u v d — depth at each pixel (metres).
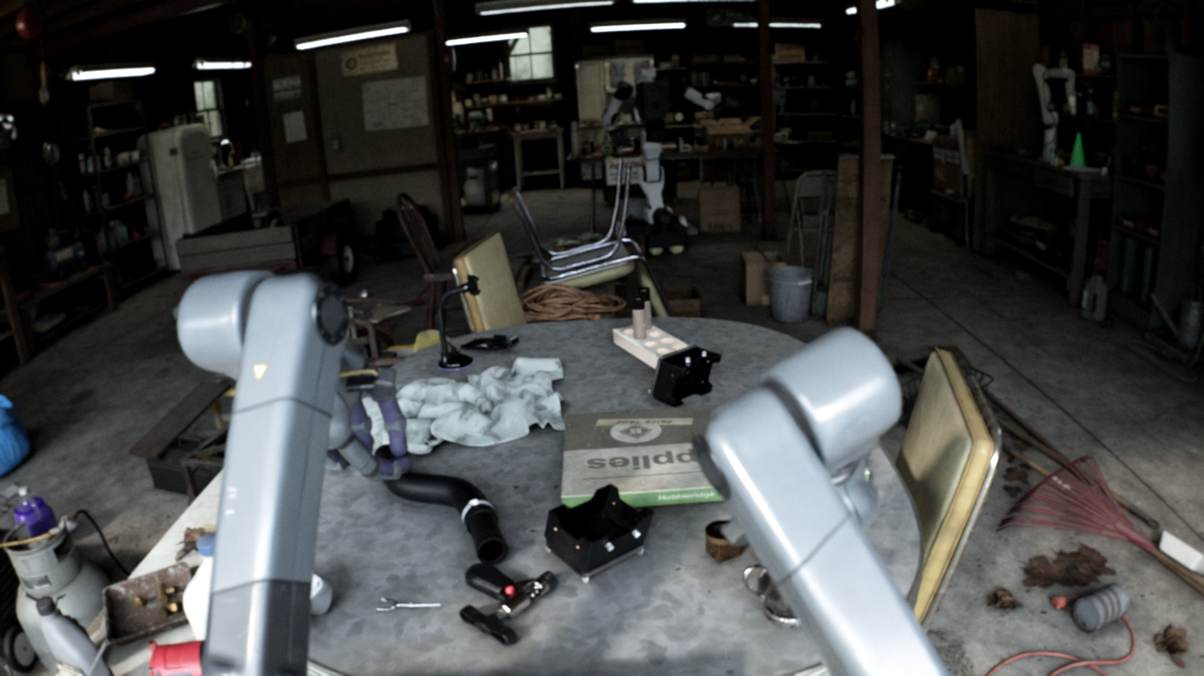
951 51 6.496
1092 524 1.909
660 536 0.966
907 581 0.822
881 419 0.475
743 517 0.473
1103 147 4.203
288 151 6.658
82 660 0.955
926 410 1.185
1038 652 1.568
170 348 4.499
